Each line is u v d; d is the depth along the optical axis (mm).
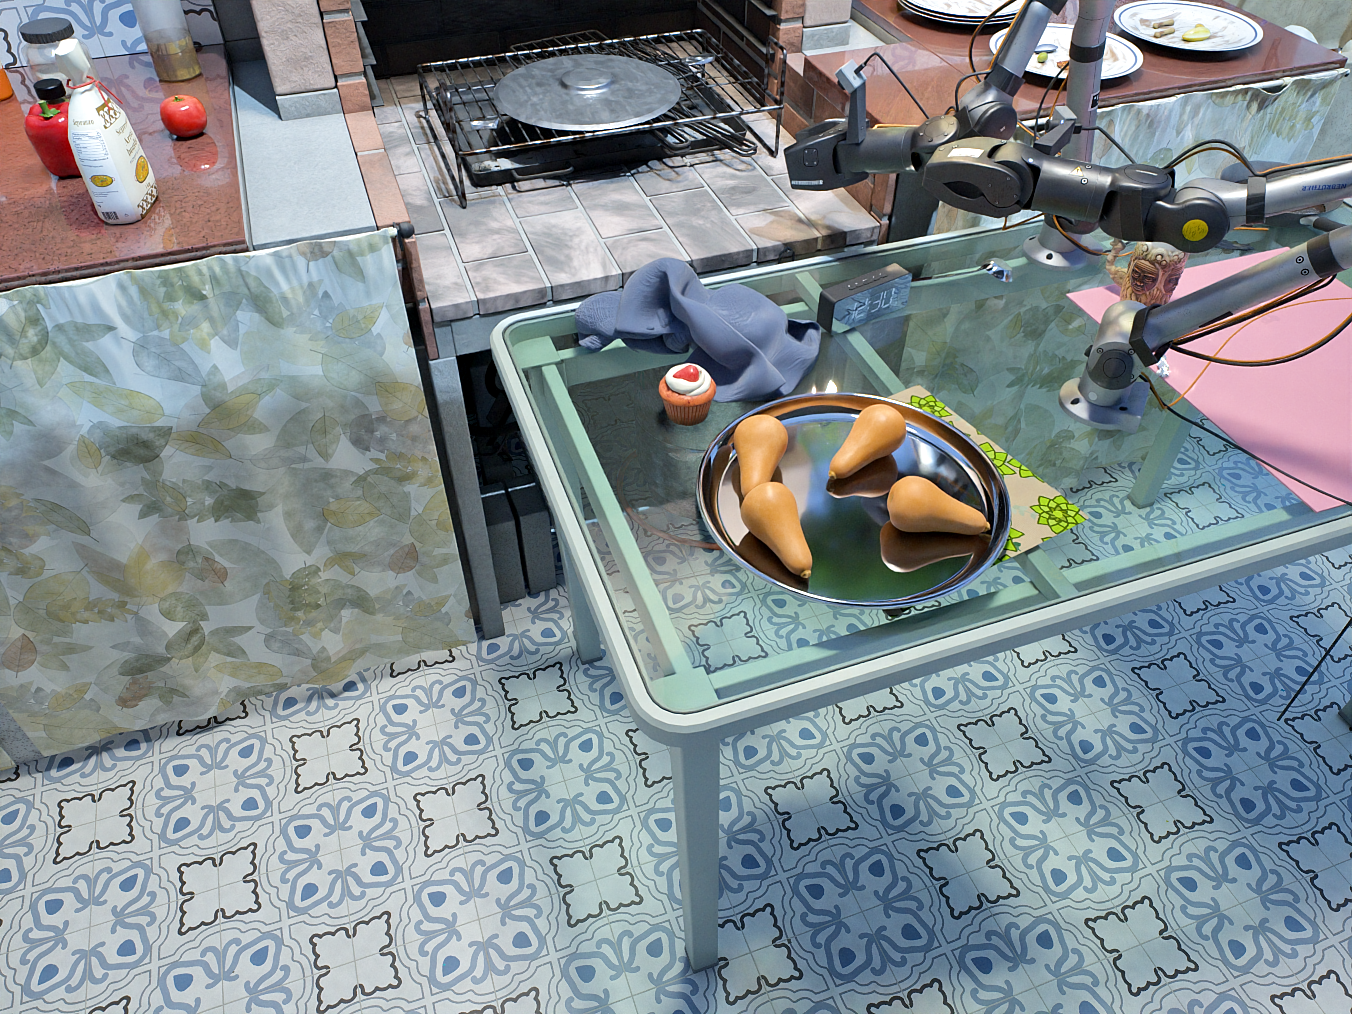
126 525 1558
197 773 1859
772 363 1427
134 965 1612
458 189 1773
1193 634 2100
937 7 1944
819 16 1912
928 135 1433
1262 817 1805
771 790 1839
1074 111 1485
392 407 1576
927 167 1258
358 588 1820
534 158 1840
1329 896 1702
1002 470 1298
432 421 1724
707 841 1308
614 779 1854
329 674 1927
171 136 1572
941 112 1648
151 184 1405
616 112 1753
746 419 1273
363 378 1529
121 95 1682
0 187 1450
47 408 1382
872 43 1971
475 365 2362
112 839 1765
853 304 1492
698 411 1339
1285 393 1412
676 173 1838
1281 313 1554
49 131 1409
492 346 1494
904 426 1274
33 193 1438
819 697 1058
